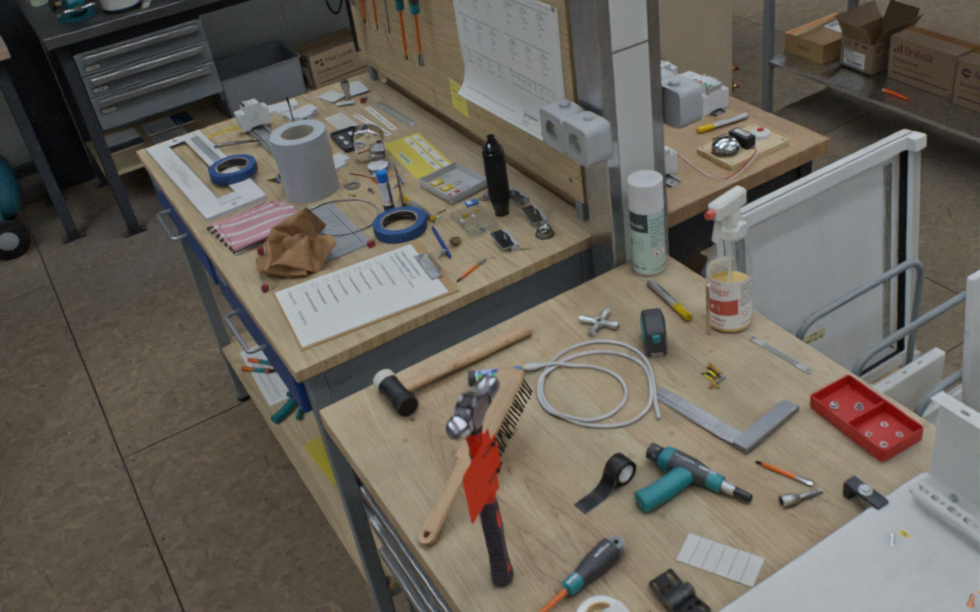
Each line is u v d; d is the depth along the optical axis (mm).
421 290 1900
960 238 3340
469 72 2209
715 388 1602
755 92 4480
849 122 4130
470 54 2166
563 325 1792
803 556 1283
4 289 3835
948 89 3649
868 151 1941
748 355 1660
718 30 4047
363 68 4630
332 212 2203
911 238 2103
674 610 1252
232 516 2678
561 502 1439
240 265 2067
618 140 1801
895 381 2024
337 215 2188
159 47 3797
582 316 1785
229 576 2505
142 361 3326
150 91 3816
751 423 1526
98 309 3632
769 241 1903
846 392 1553
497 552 1289
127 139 4327
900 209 2081
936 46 3647
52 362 3386
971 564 1242
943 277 3173
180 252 3908
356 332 1818
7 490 2875
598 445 1527
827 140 2279
